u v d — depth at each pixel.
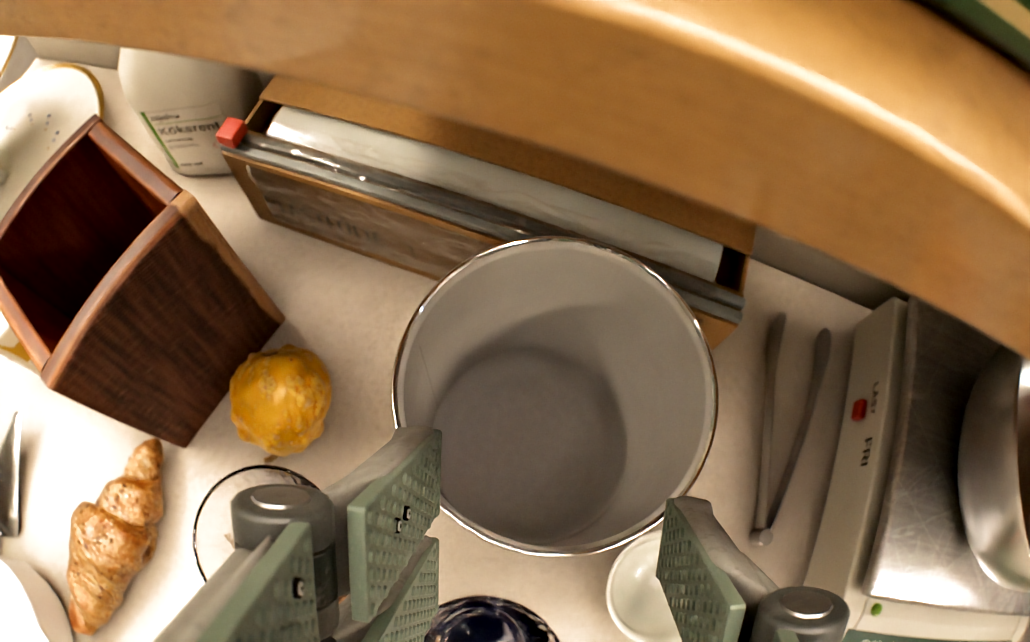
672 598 0.146
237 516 0.097
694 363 0.254
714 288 0.328
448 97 0.060
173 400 0.334
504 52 0.051
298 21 0.055
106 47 0.473
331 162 0.351
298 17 0.055
